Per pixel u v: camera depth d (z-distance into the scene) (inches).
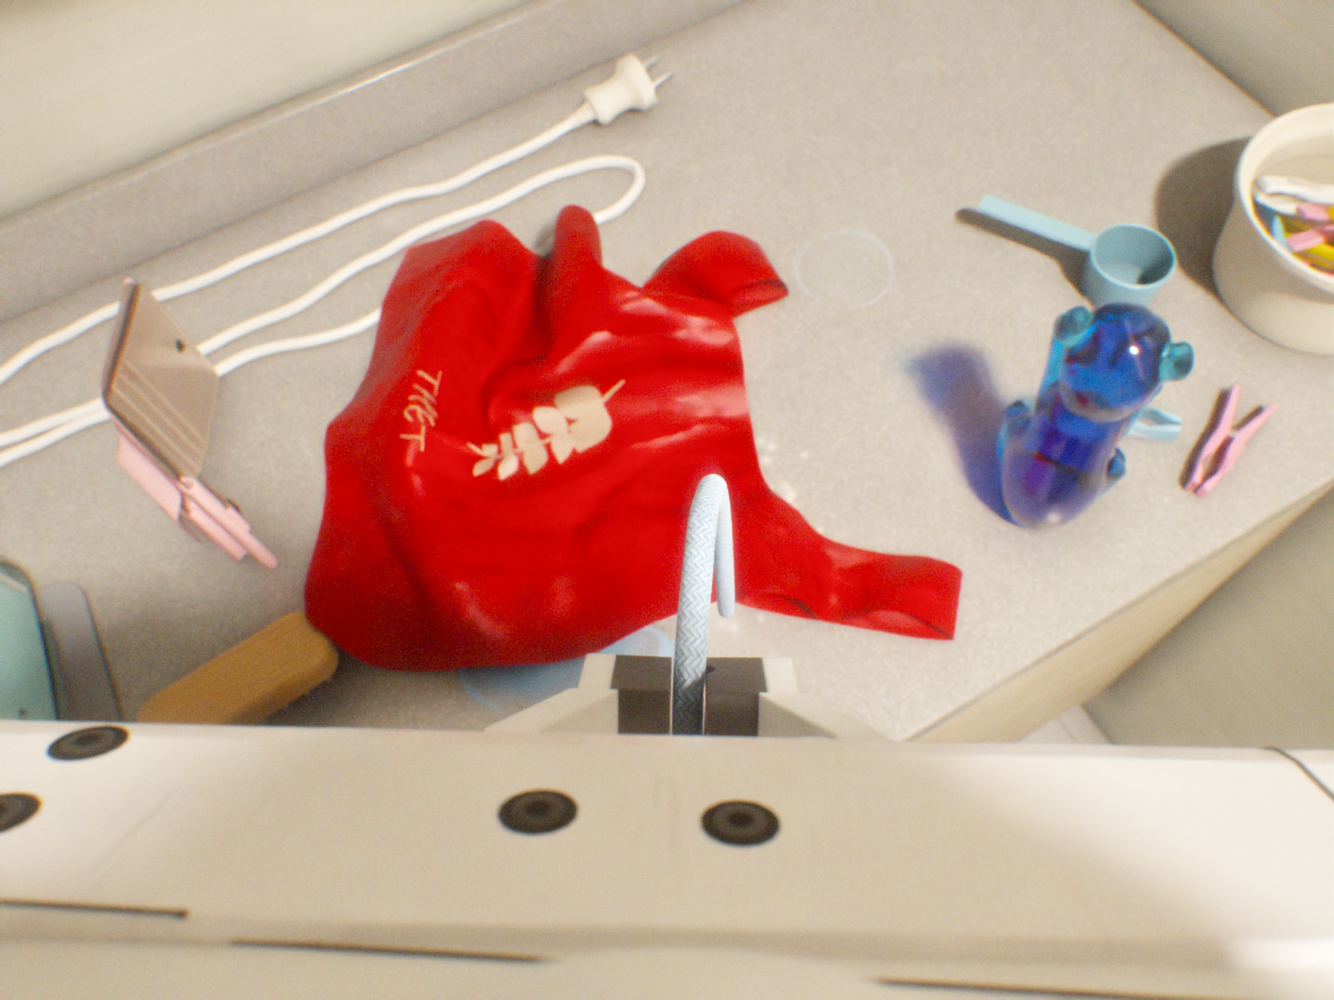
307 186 26.44
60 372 24.32
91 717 20.21
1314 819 4.15
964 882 3.69
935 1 28.62
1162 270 23.09
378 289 24.95
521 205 25.96
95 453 23.21
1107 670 41.70
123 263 25.48
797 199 25.55
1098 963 3.43
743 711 6.13
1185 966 3.43
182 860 3.72
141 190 24.18
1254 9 25.23
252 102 24.44
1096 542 20.87
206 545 21.97
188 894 3.53
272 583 21.47
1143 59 27.13
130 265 25.63
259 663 19.22
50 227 23.76
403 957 3.39
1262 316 22.45
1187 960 3.43
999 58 27.45
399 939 3.43
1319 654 34.46
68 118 22.55
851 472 21.92
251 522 22.17
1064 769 4.51
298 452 22.92
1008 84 26.98
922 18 28.33
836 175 25.84
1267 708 38.55
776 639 20.29
